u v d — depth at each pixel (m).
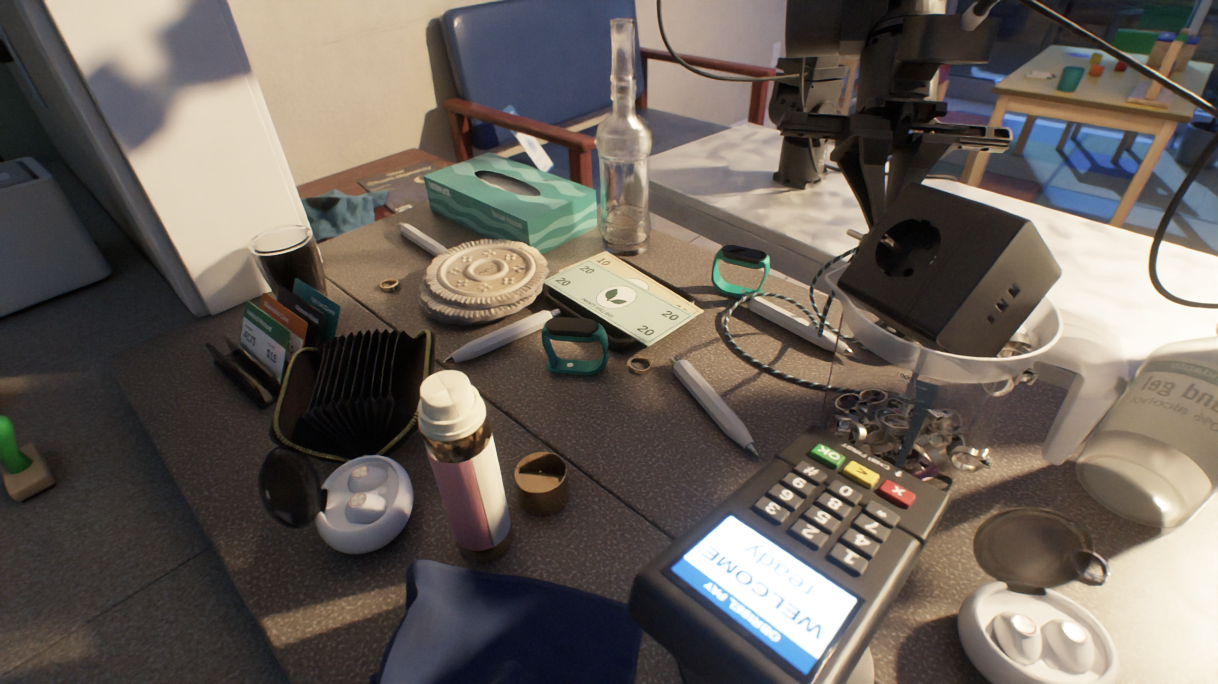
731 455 0.449
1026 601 0.324
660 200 0.856
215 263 0.605
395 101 1.711
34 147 1.194
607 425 0.479
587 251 0.708
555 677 0.325
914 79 0.423
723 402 0.473
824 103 0.722
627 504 0.420
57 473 0.536
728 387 0.510
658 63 2.468
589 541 0.394
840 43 0.456
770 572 0.241
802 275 0.711
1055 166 2.828
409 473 0.446
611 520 0.407
